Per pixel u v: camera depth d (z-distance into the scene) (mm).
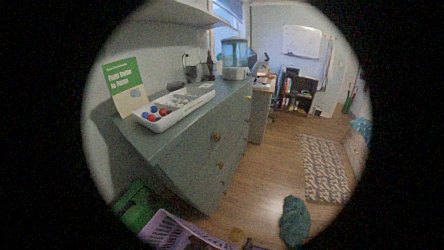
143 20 307
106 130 319
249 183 904
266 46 1742
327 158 994
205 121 310
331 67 1295
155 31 399
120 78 241
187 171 275
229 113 471
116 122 261
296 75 1533
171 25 463
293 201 679
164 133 209
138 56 379
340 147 1097
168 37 484
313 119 1782
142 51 387
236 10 1097
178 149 229
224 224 610
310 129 1525
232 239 504
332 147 1122
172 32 491
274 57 1793
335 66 1278
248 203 746
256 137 1257
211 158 403
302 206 600
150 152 162
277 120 1803
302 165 995
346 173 745
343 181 683
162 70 533
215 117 360
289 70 1688
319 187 732
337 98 1522
